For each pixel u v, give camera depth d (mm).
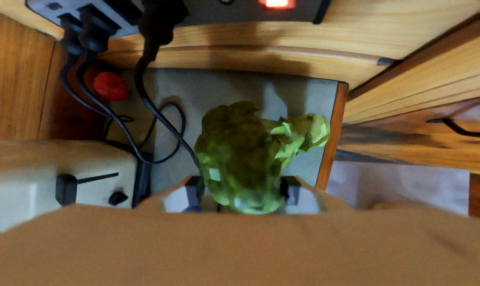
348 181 267
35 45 185
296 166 188
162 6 73
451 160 346
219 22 94
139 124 277
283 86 195
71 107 244
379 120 227
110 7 90
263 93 203
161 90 261
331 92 176
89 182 151
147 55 80
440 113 142
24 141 139
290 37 125
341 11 86
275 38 131
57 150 140
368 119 239
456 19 69
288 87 193
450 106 124
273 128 117
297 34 119
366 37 99
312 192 67
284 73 194
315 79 182
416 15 72
